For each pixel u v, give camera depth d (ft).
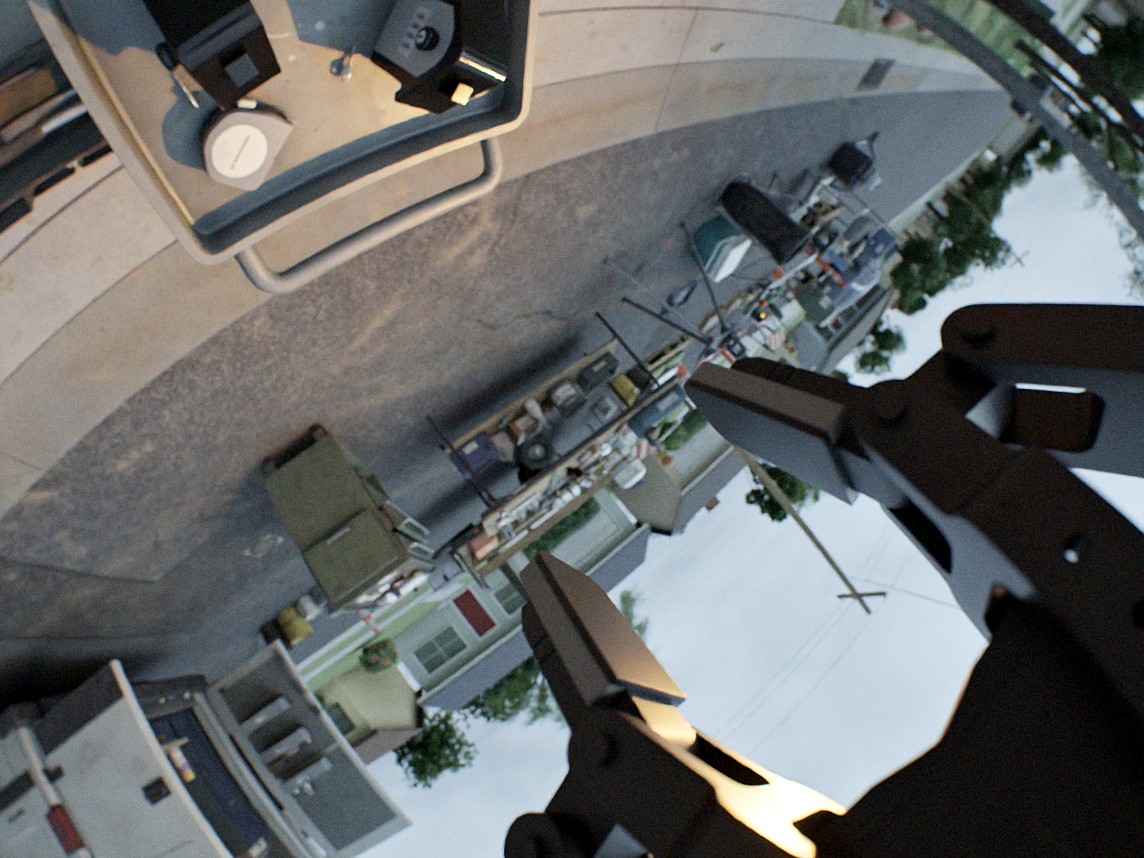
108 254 2.413
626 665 0.207
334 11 0.854
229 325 4.113
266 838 7.379
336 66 1.019
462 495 17.437
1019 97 4.618
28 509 3.064
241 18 0.480
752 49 5.552
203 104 0.821
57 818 2.568
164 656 8.861
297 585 12.405
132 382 3.515
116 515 4.504
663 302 9.374
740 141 8.192
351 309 5.442
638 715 0.178
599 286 10.144
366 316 5.770
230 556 7.958
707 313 20.128
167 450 4.617
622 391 18.235
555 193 6.263
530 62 1.330
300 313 4.823
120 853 2.882
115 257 2.490
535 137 5.006
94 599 5.090
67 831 2.550
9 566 3.101
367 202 4.239
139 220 2.453
